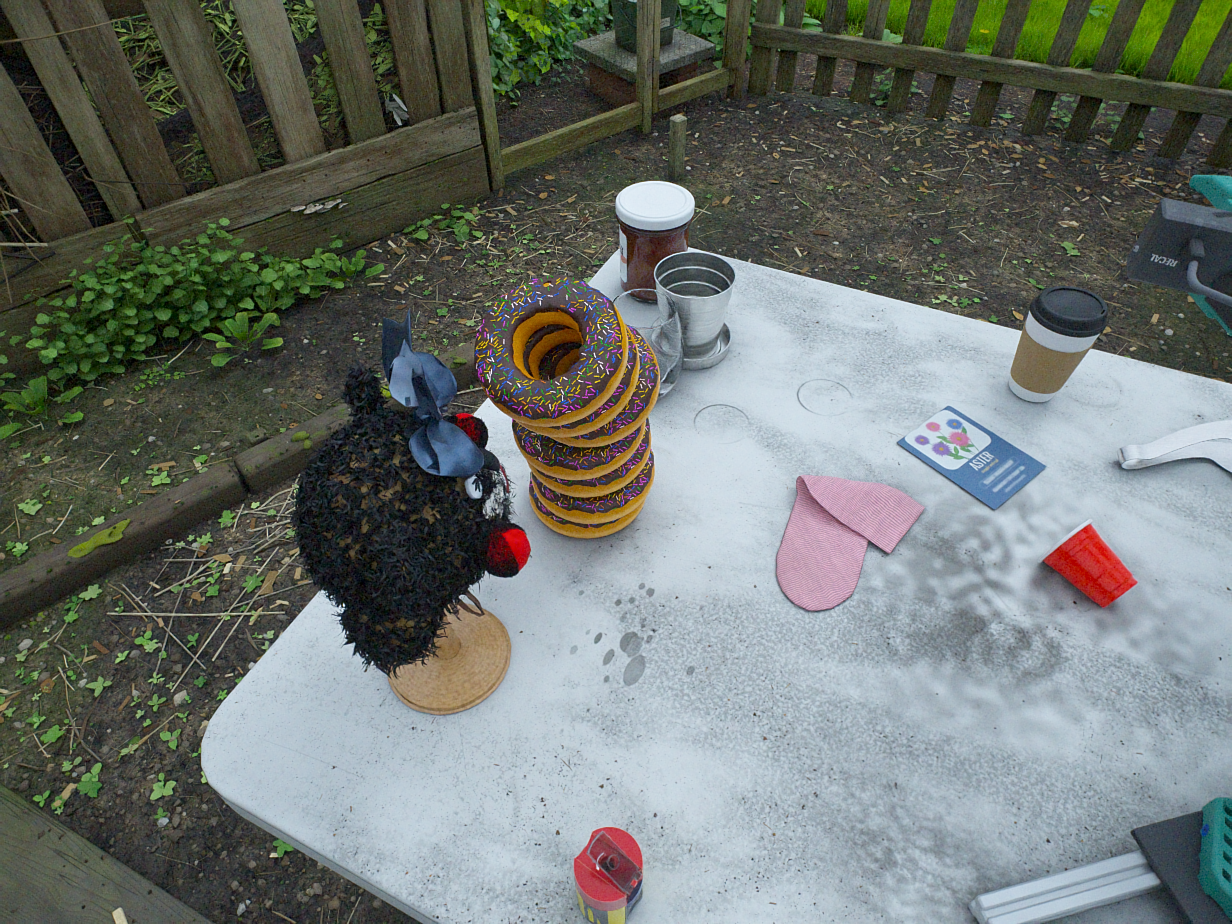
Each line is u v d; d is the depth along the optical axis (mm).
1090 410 789
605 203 2511
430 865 509
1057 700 582
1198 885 473
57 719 1354
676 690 589
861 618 630
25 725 1349
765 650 611
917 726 569
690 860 510
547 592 648
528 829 523
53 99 1708
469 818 528
